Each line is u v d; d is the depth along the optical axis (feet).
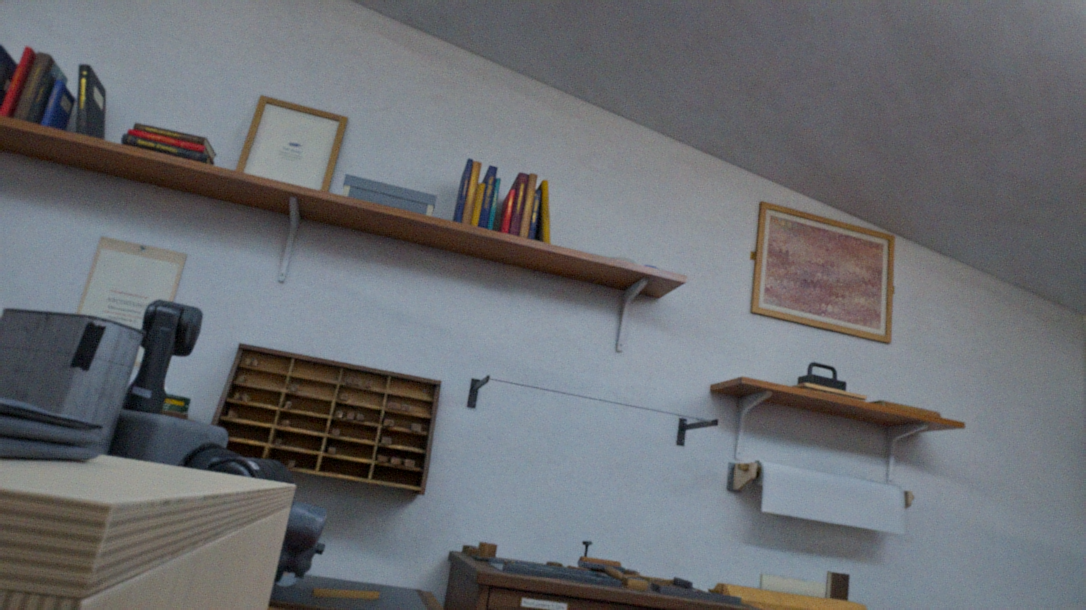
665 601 5.864
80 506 0.471
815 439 8.486
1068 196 7.676
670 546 7.799
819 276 8.934
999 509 8.890
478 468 7.484
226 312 7.211
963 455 8.929
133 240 7.143
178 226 7.273
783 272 8.822
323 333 7.394
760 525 8.097
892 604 8.281
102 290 6.965
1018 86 6.490
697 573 7.808
